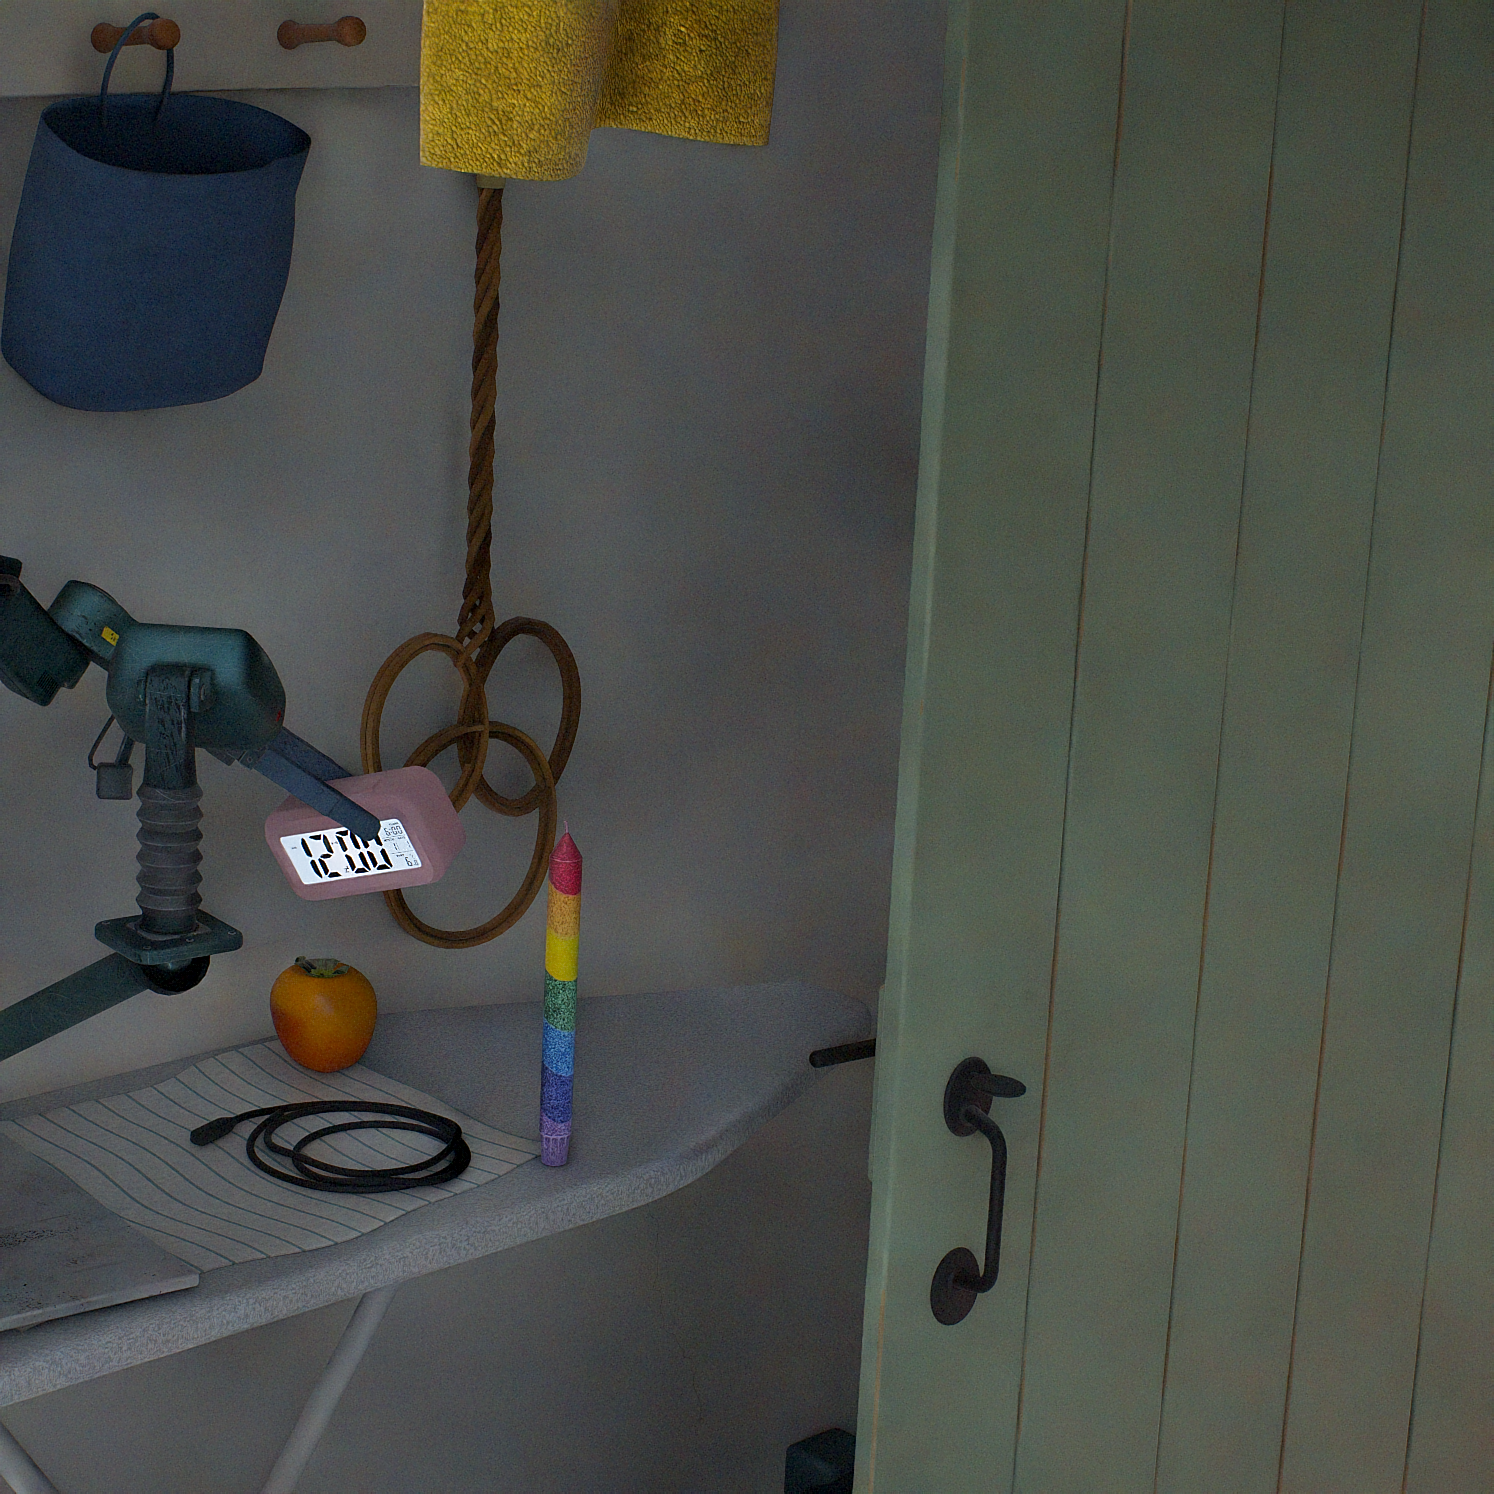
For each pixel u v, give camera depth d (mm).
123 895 2723
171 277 2448
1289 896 2530
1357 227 2408
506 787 2971
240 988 2822
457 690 2910
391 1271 2365
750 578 3115
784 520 3128
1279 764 2491
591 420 2947
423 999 2959
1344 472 2458
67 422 2593
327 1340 2971
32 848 2656
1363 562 2491
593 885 3066
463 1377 3091
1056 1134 2450
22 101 2507
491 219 2727
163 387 2504
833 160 3072
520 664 2952
